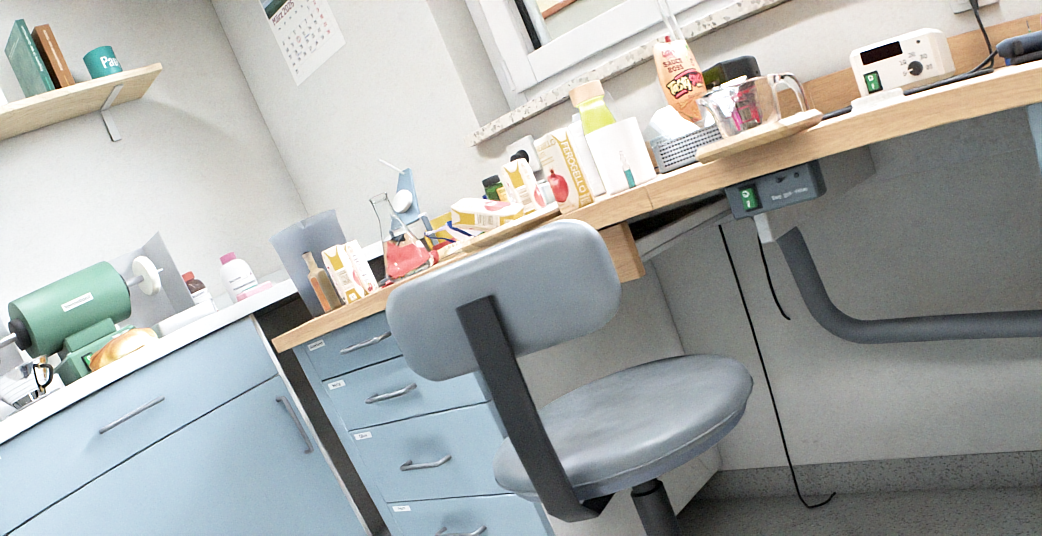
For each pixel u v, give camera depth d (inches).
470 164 69.55
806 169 30.31
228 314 56.63
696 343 67.53
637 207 34.81
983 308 51.70
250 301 58.03
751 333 63.87
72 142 64.57
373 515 93.21
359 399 58.59
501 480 37.20
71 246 65.62
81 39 63.73
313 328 54.61
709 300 64.29
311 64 72.41
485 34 65.75
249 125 79.65
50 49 57.01
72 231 65.57
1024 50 32.75
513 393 30.23
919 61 35.97
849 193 52.49
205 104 75.30
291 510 61.59
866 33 45.16
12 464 45.02
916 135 44.21
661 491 40.58
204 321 55.13
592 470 33.20
